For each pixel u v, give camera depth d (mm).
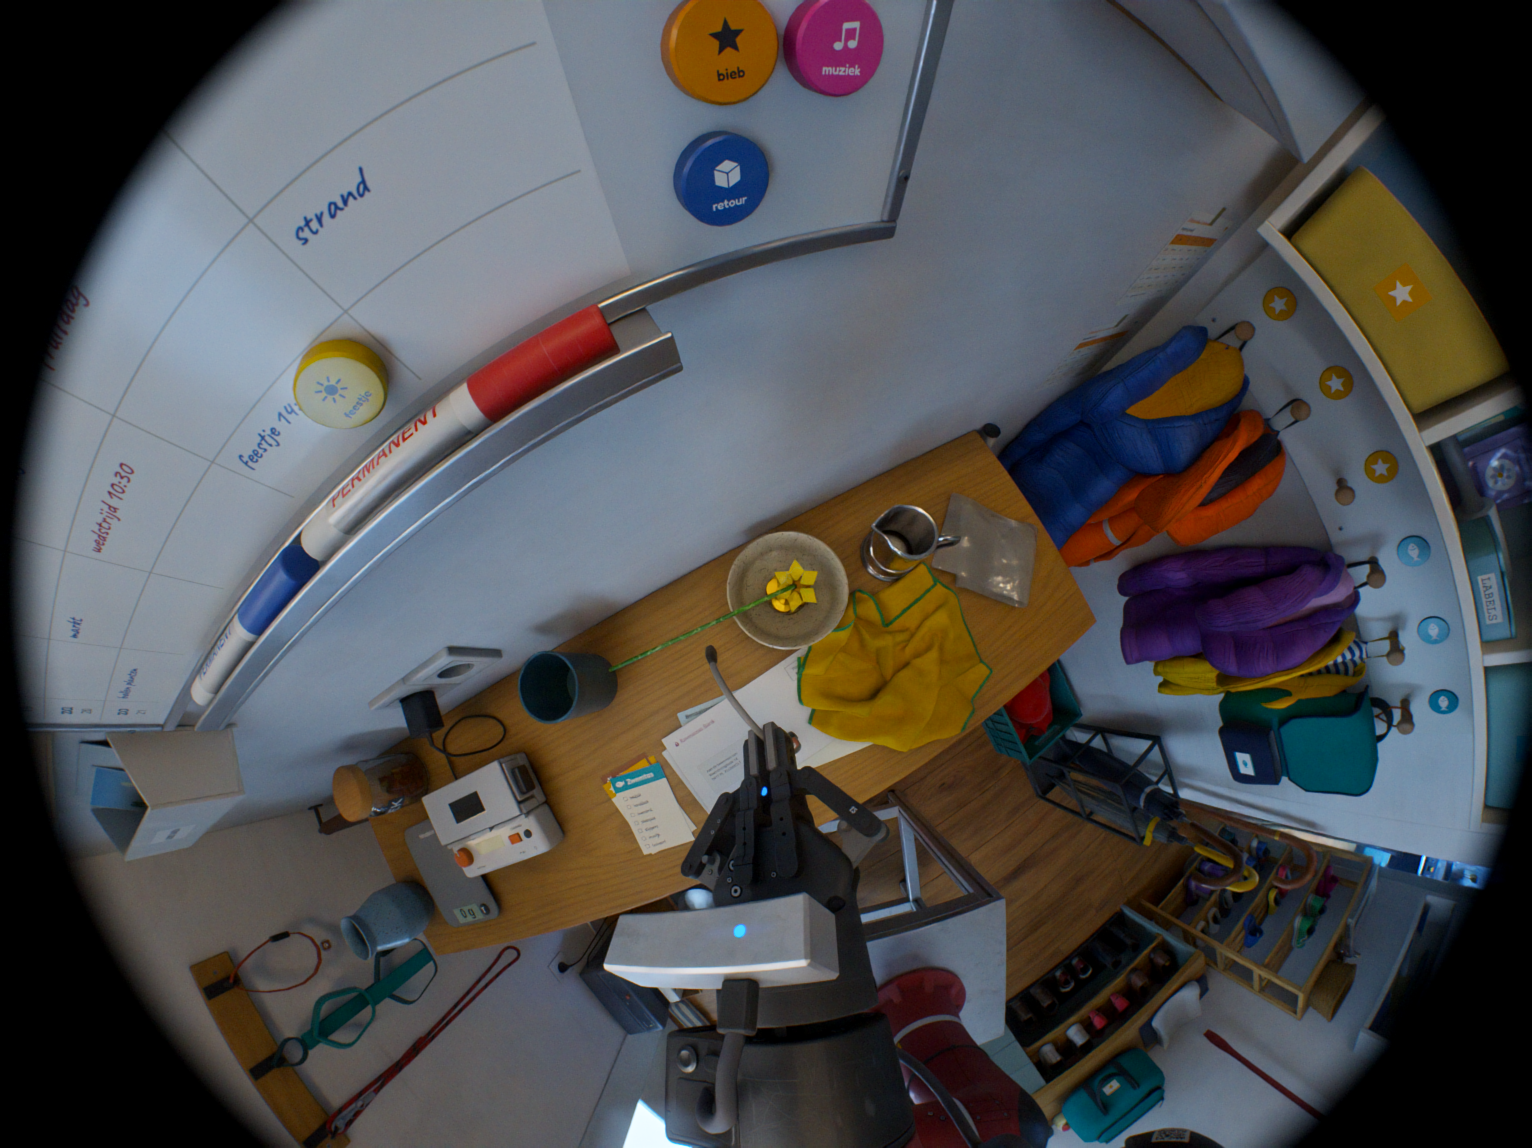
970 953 438
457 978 426
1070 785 868
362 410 68
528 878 342
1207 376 293
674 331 137
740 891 156
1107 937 916
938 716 396
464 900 311
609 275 90
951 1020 335
